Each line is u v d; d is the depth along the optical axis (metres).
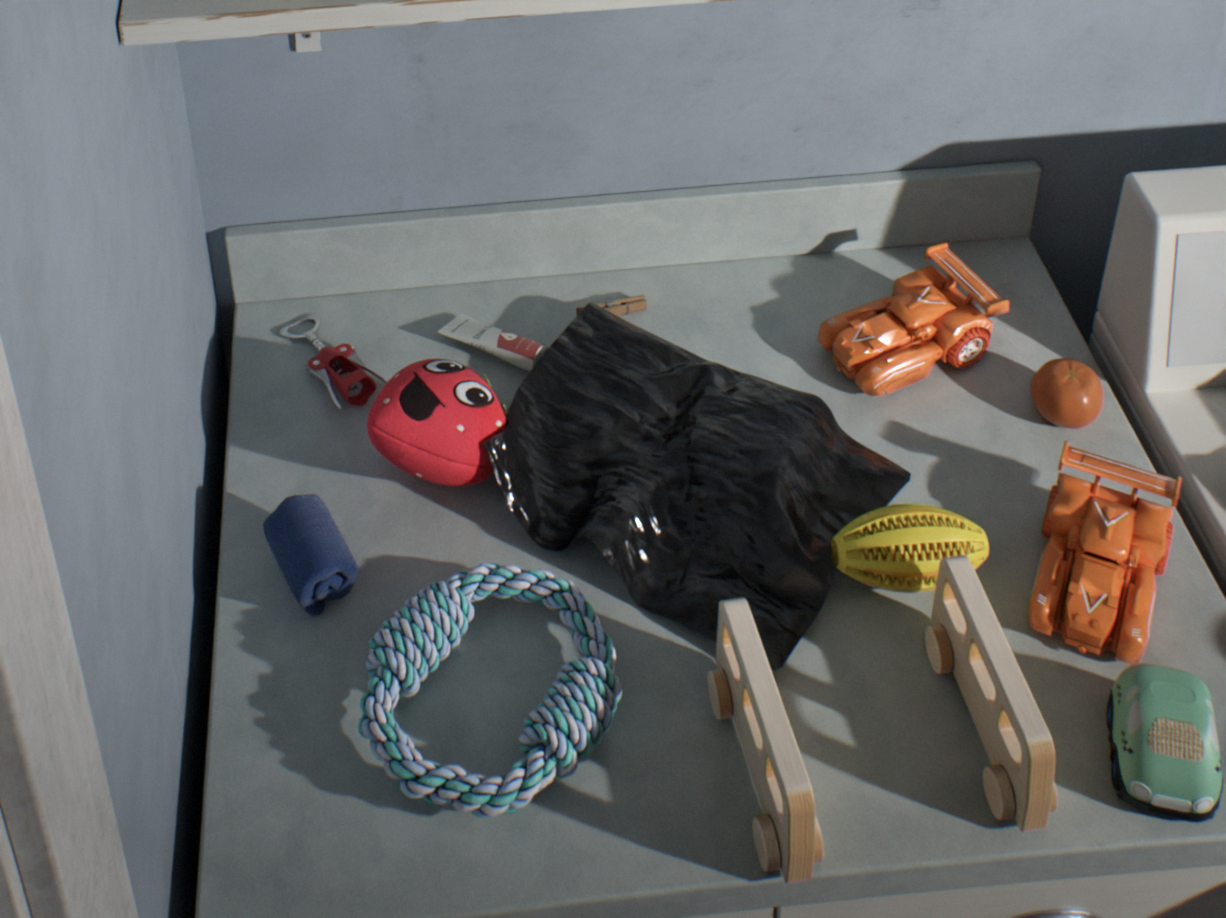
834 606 1.438
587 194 1.748
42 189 0.975
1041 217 1.828
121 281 1.213
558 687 1.324
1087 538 1.424
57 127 1.029
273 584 1.468
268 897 1.248
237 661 1.407
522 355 1.652
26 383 0.905
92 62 1.161
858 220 1.779
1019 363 1.664
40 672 0.811
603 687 1.326
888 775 1.314
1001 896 1.299
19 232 0.912
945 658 1.365
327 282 1.751
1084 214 1.832
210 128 1.655
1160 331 1.592
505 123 1.688
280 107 1.650
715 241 1.775
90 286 1.098
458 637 1.387
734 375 1.647
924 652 1.401
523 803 1.274
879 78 1.705
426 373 1.534
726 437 1.551
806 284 1.761
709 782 1.311
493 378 1.660
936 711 1.357
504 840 1.277
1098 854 1.270
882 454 1.572
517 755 1.332
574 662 1.342
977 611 1.323
